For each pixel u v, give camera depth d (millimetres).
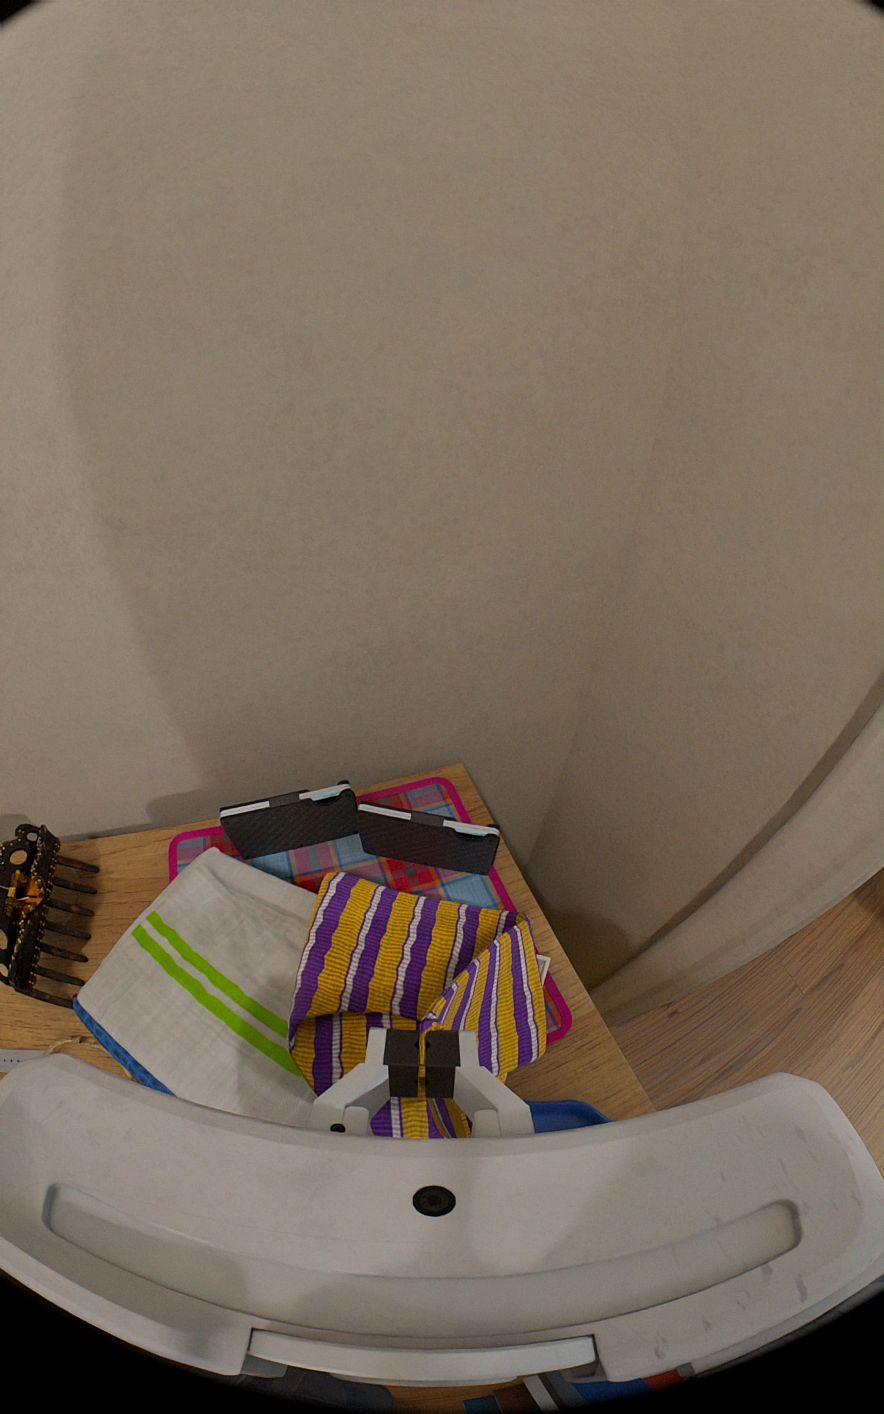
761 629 234
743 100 92
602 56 97
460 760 410
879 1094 434
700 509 259
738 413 211
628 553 333
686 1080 636
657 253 195
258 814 264
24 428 143
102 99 55
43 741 239
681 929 305
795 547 202
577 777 464
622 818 398
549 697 402
